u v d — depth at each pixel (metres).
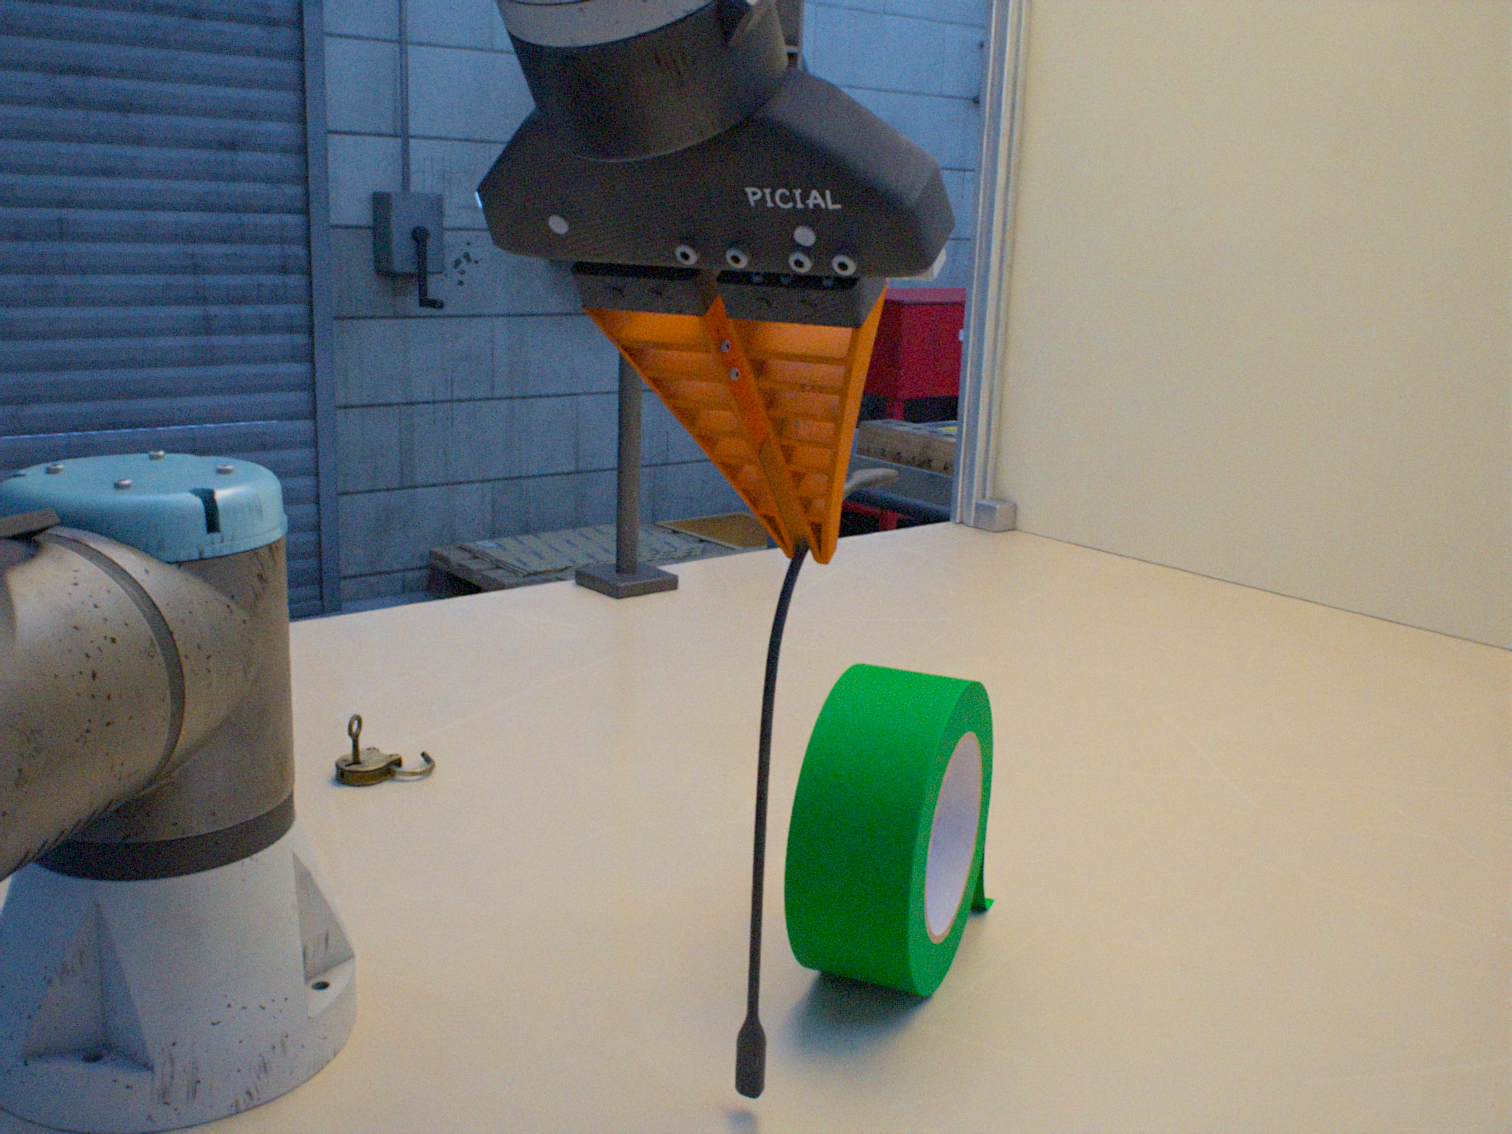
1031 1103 0.521
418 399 4.389
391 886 0.665
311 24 3.882
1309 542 1.216
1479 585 1.114
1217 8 1.218
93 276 3.714
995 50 1.367
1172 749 0.872
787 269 0.382
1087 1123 0.511
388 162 4.180
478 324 4.455
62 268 3.664
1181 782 0.822
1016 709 0.932
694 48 0.336
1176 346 1.289
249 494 0.484
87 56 3.603
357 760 0.778
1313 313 1.188
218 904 0.495
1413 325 1.127
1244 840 0.749
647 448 4.925
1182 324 1.281
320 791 0.766
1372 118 1.131
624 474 1.159
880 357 4.833
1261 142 1.204
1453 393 1.111
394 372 4.325
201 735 0.473
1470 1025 0.583
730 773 0.810
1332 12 1.145
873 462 1.972
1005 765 0.837
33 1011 0.486
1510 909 0.684
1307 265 1.187
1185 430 1.292
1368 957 0.634
